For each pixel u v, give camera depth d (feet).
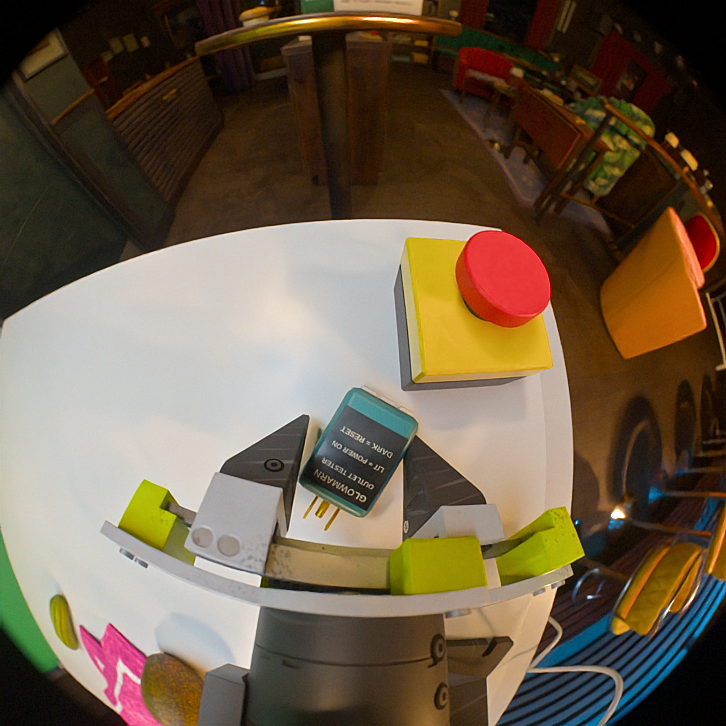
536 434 0.463
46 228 1.439
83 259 2.357
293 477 0.308
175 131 3.525
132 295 0.562
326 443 0.379
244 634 0.335
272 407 0.485
